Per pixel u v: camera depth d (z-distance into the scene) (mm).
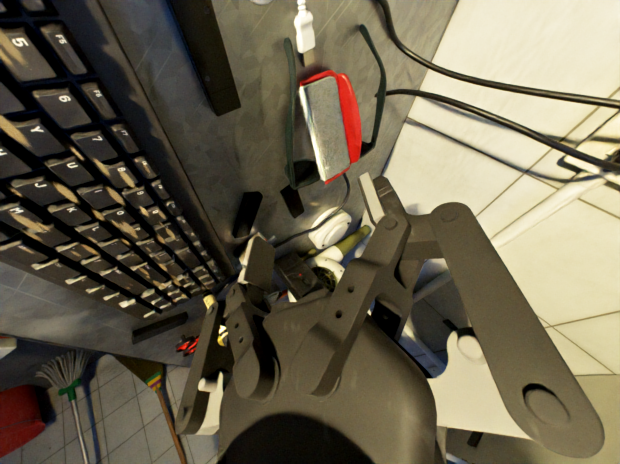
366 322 70
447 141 359
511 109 281
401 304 81
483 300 52
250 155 233
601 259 278
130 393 1462
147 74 139
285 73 196
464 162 353
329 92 220
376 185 108
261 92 194
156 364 1468
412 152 417
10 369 1165
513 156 301
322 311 80
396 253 75
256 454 65
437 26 283
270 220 341
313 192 366
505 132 296
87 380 1494
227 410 81
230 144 209
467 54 291
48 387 1447
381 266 71
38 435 1316
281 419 67
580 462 268
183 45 141
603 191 251
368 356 61
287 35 176
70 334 242
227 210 267
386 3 203
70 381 1300
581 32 217
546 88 250
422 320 623
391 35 239
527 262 345
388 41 248
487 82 211
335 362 61
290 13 167
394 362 57
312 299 88
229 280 387
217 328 121
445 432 54
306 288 409
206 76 151
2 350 285
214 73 152
